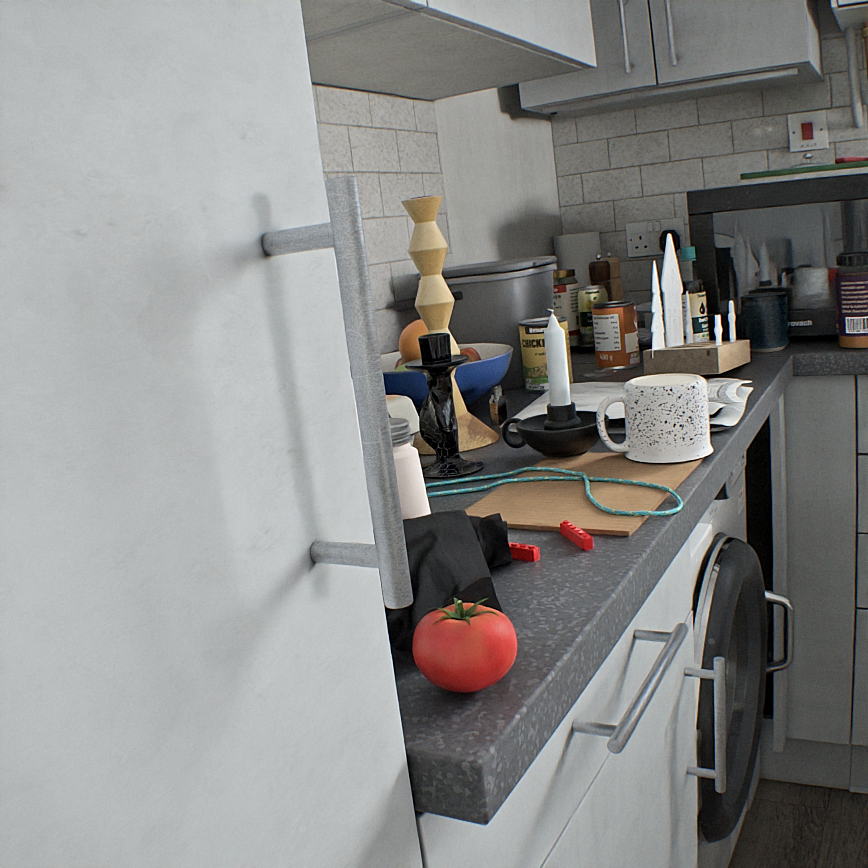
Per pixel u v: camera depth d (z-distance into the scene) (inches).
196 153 12.28
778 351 58.86
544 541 28.51
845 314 55.79
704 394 34.78
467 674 18.57
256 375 13.49
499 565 26.61
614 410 41.91
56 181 10.24
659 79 67.20
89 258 10.71
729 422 39.28
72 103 10.39
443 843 18.79
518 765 18.30
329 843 15.14
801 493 60.65
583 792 26.60
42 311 10.13
